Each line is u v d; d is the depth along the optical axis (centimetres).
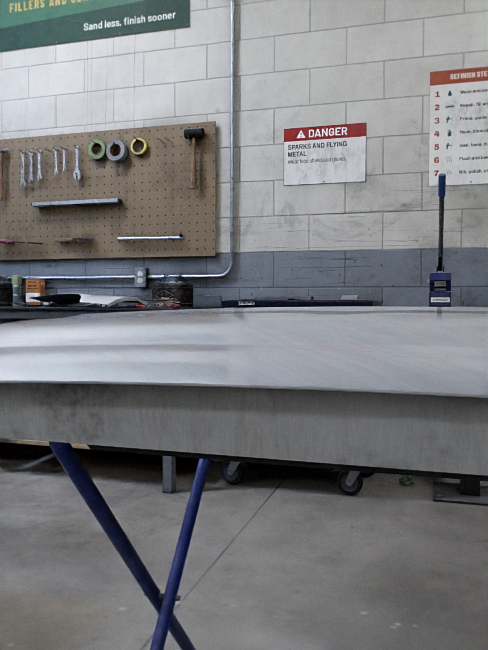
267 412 51.8
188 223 369.3
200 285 371.1
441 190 283.1
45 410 58.2
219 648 167.7
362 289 344.0
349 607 190.6
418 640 172.0
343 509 281.5
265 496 300.1
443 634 175.1
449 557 228.4
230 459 73.0
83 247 389.8
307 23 348.3
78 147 384.5
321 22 346.0
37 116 399.5
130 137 378.4
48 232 396.7
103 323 77.3
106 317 85.7
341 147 344.6
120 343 66.4
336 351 56.5
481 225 325.5
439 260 303.6
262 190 358.5
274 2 353.2
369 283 342.8
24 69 401.2
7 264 409.2
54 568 217.8
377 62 338.0
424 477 333.6
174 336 67.1
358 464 50.5
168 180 372.2
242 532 252.9
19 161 401.3
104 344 66.7
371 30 338.4
